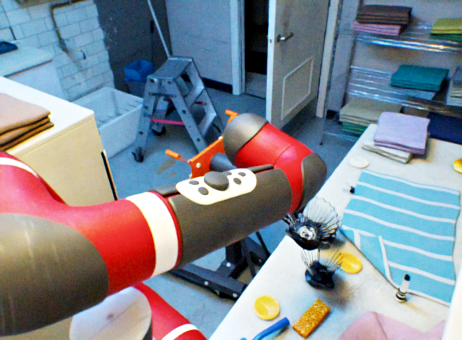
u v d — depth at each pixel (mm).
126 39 3879
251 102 4081
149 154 3363
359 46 3231
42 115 1063
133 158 3322
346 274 1197
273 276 1198
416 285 1156
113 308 414
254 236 2547
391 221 1366
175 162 3253
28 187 378
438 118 2984
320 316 1072
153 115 3322
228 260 2192
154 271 388
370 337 935
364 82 3364
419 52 3008
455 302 485
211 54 4162
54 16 3205
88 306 347
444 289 1143
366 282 1173
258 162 610
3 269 299
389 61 3160
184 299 2185
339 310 1101
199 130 2978
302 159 556
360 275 1193
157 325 643
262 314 1088
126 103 3708
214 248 436
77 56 3481
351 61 3332
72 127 1128
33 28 3097
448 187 1508
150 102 2922
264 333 1008
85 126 1164
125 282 364
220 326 1073
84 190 1241
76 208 366
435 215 1385
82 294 331
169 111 3984
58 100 1238
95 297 343
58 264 316
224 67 4152
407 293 1141
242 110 3947
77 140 1157
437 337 992
